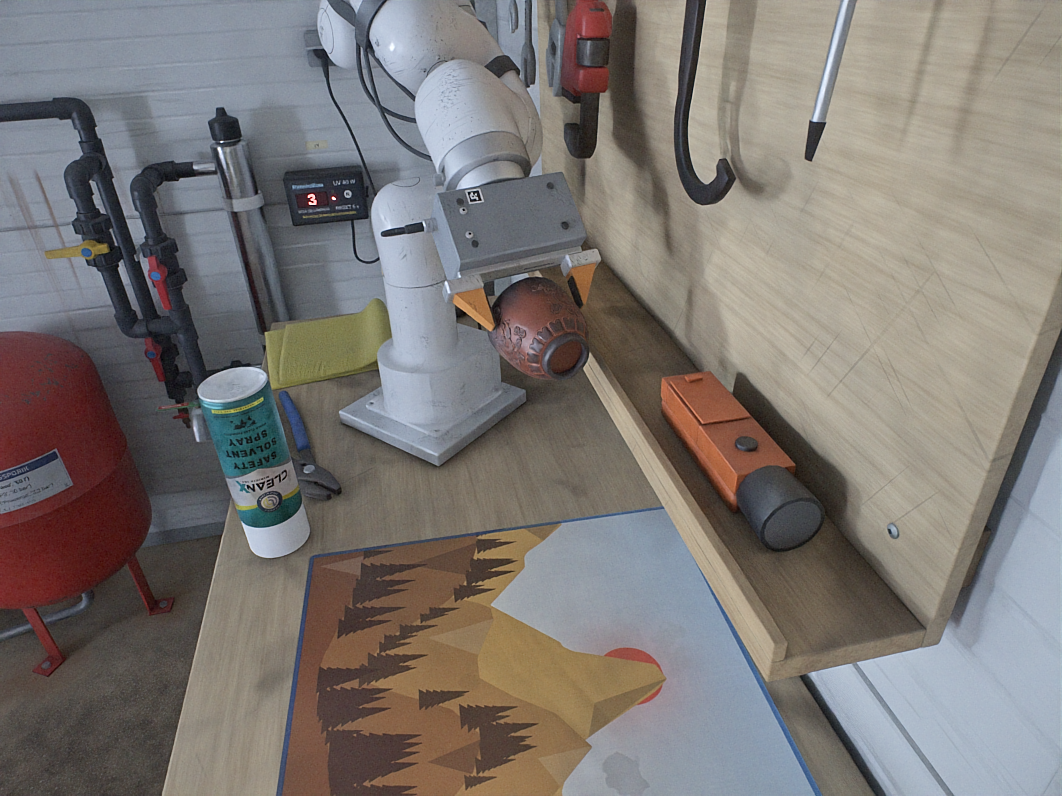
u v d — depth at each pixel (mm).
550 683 567
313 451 862
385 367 844
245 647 613
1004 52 280
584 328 549
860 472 411
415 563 690
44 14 1350
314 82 1500
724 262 543
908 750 453
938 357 338
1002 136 286
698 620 615
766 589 401
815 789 486
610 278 807
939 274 330
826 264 415
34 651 1695
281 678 584
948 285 325
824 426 441
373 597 654
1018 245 286
